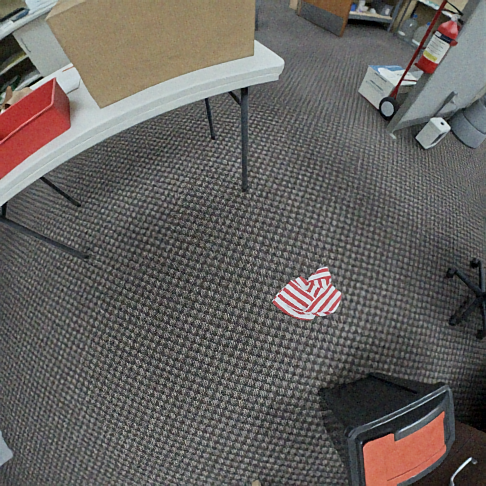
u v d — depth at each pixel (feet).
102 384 2.815
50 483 2.005
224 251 3.547
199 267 3.464
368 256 3.510
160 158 4.179
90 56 0.991
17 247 3.572
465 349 2.879
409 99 3.473
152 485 2.244
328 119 4.577
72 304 3.229
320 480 2.297
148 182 3.991
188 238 3.619
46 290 3.292
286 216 3.742
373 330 3.112
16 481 1.875
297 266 3.466
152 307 3.254
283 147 4.246
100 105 1.370
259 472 2.392
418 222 3.728
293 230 3.660
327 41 6.268
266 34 6.307
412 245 3.572
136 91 1.439
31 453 2.181
